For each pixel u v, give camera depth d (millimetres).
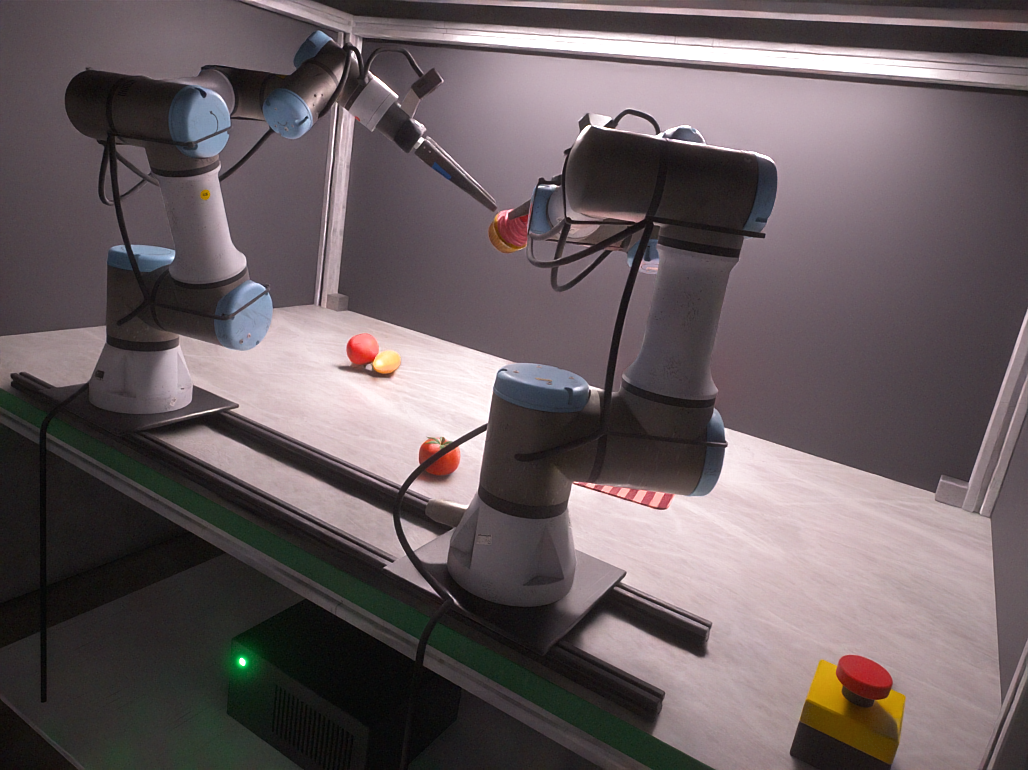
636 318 1486
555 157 1528
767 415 1381
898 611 854
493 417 697
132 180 1401
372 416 1189
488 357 1653
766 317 1357
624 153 629
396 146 1730
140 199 1424
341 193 1816
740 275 1371
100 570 2077
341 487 934
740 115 1332
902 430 1269
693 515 1019
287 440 996
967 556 1031
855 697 590
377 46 1718
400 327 1793
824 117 1263
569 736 655
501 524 697
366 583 743
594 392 710
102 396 981
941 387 1230
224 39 1484
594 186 633
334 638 1347
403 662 1314
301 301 1845
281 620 1372
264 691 1277
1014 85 1095
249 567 1794
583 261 1528
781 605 826
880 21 1022
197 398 1074
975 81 1116
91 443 964
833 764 584
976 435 1214
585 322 1545
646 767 618
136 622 1542
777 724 636
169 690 1377
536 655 662
